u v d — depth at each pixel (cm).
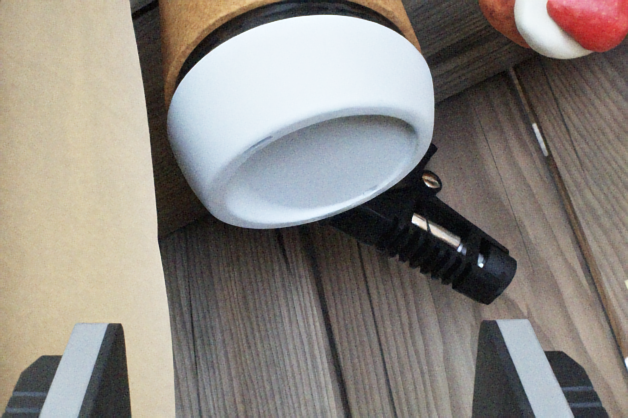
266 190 32.7
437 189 38.3
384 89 28.4
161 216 52.2
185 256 52.9
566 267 41.8
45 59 25.5
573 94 45.4
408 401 42.7
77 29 26.9
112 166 24.9
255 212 32.9
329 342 46.4
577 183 43.3
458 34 44.7
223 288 50.6
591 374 39.1
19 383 13.5
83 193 23.8
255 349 47.9
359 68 28.1
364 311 45.8
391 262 46.3
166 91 31.6
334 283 47.4
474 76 47.4
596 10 34.5
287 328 47.6
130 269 23.2
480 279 37.5
